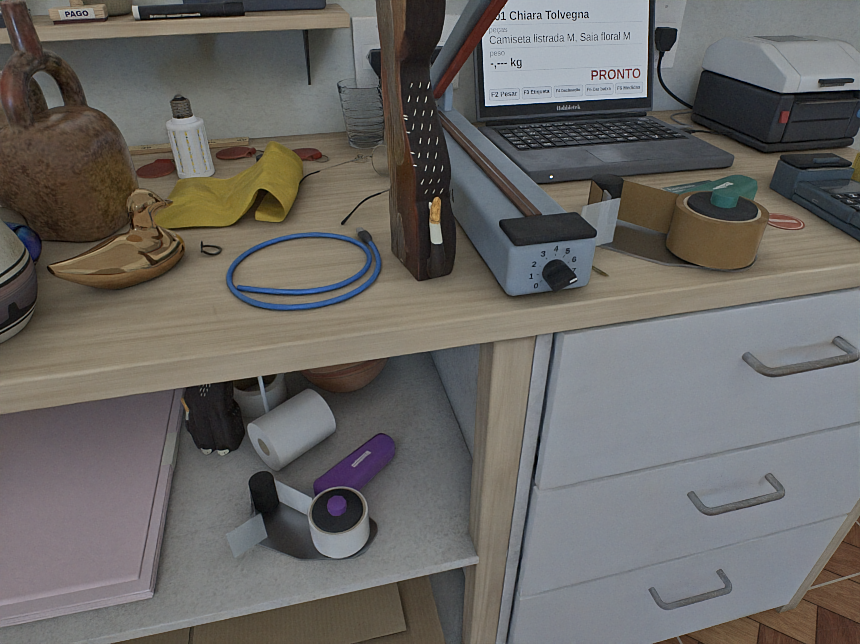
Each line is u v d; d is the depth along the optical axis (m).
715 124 0.981
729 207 0.568
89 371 0.448
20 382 0.438
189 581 0.732
